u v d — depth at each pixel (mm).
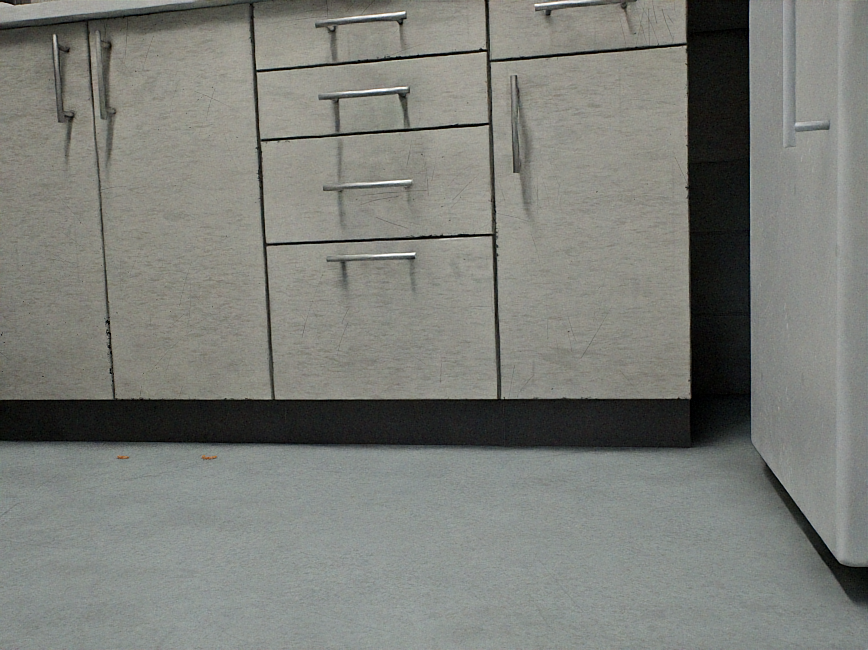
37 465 1626
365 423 1692
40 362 1768
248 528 1197
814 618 845
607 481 1362
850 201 832
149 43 1648
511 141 1520
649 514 1189
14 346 1778
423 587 962
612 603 899
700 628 833
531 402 1617
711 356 2079
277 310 1645
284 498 1338
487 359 1566
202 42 1625
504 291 1547
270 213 1628
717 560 1008
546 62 1492
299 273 1629
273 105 1607
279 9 1586
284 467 1536
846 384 850
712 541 1072
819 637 804
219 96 1628
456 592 944
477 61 1518
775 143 1143
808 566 979
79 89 1688
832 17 848
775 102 1138
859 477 854
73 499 1380
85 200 1710
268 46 1597
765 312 1241
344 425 1702
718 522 1143
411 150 1559
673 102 1454
